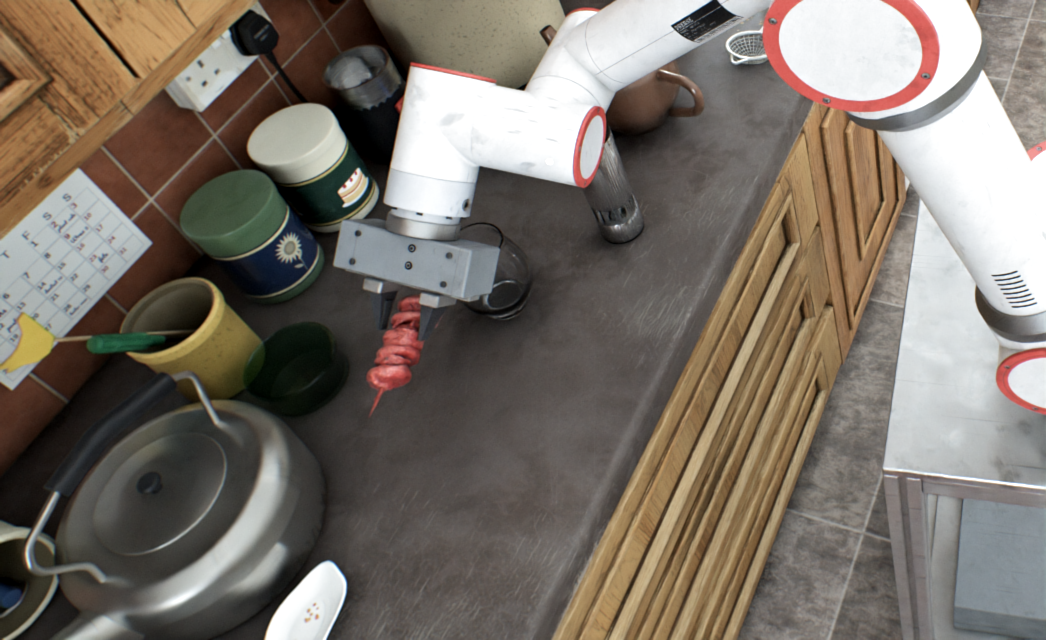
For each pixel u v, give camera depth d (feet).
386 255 3.081
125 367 3.837
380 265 3.085
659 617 4.147
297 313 3.913
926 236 4.019
